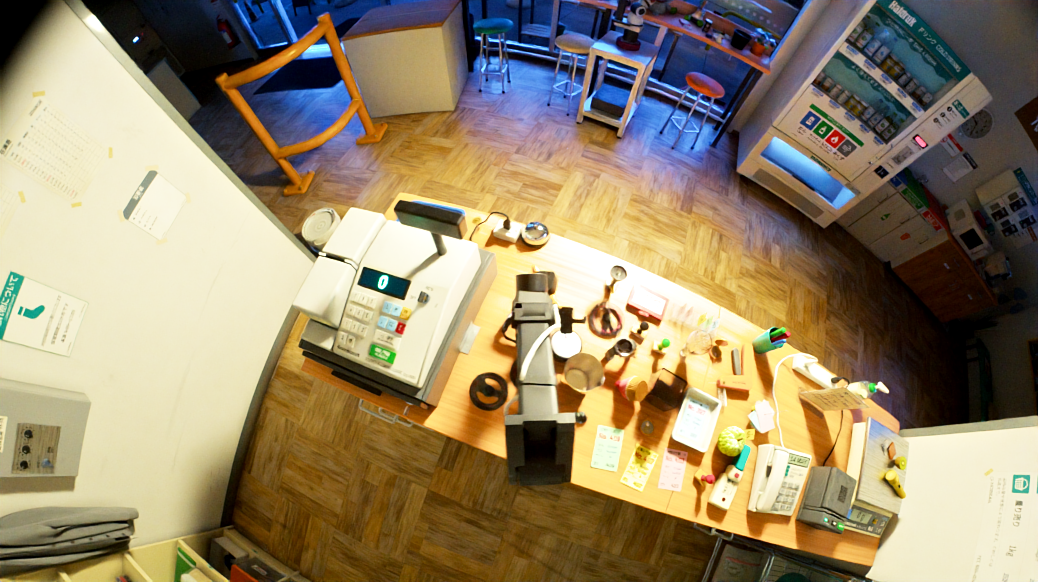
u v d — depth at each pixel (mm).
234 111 1790
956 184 1312
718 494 833
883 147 1213
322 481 1551
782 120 1493
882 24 585
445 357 734
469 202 1870
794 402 936
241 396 1363
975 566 492
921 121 882
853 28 682
